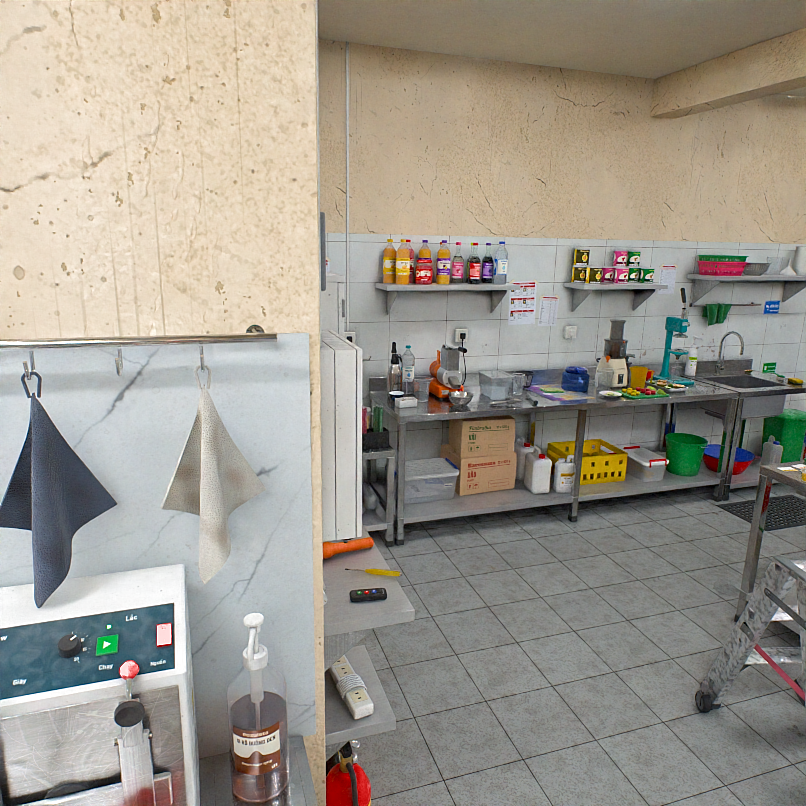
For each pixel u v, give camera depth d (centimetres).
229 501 105.5
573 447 457.2
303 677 123.0
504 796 204.8
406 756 219.9
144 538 106.6
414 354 417.1
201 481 98.0
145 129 92.6
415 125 381.9
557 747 225.2
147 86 91.3
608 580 338.3
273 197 100.4
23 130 87.9
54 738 83.8
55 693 83.0
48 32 86.2
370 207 385.2
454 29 334.0
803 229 495.8
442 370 390.5
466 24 326.0
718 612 310.6
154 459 104.0
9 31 84.8
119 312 97.4
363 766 215.4
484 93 390.5
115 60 89.4
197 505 104.5
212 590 112.7
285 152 99.4
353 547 169.5
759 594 214.4
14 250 91.0
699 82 387.0
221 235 99.3
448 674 262.1
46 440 91.6
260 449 109.3
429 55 374.6
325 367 126.3
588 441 459.7
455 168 396.1
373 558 167.6
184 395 103.0
